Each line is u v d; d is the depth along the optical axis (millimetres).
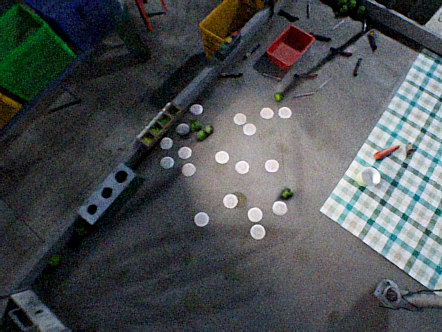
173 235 924
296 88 1090
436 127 1014
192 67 1992
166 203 960
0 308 1511
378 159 980
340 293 850
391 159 980
